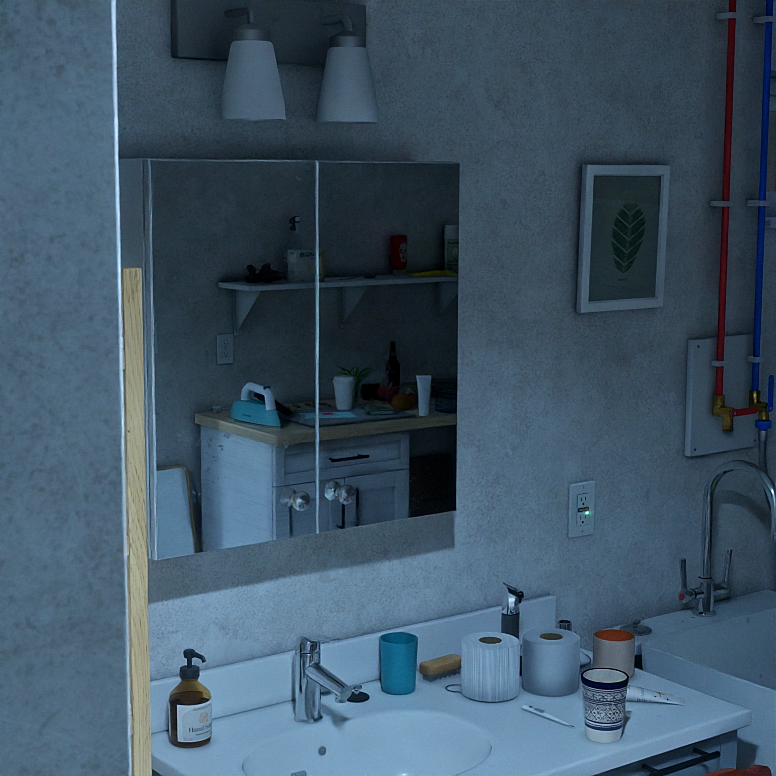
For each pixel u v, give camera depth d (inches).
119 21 95.05
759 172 132.72
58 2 25.27
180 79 98.06
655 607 131.26
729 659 128.69
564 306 120.66
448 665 112.93
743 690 113.06
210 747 99.44
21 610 26.16
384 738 106.05
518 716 105.36
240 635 105.89
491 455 117.89
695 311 129.89
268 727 103.07
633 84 122.34
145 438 94.43
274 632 107.58
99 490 26.78
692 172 127.65
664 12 123.48
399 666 109.04
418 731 106.30
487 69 113.15
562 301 120.47
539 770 95.83
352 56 99.53
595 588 126.54
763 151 130.47
